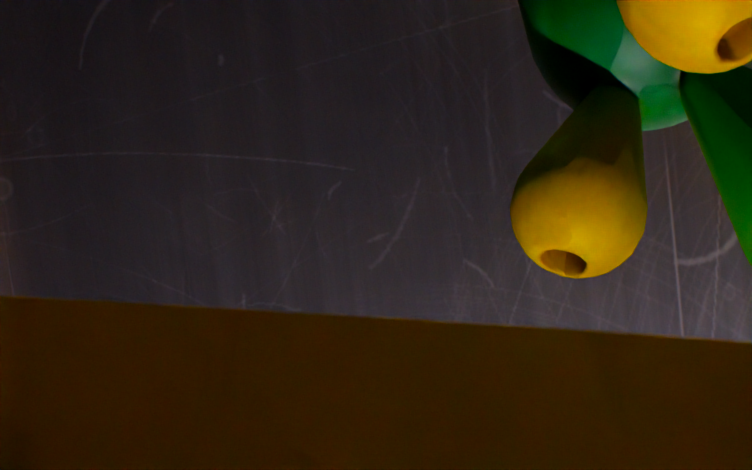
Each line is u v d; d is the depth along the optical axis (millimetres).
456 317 456
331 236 461
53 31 472
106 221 480
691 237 433
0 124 483
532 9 310
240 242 469
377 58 446
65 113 476
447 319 457
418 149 449
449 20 438
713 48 214
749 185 273
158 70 465
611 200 282
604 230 283
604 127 292
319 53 451
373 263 460
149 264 479
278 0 451
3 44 477
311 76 453
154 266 479
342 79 450
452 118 444
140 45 465
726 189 281
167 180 472
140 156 472
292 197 462
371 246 459
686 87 295
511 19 434
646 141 430
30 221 487
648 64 297
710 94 288
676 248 434
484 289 452
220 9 456
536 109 437
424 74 444
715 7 209
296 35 451
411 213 453
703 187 429
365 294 462
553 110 436
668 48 216
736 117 281
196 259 475
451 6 437
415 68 444
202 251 473
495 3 434
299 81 454
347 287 463
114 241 481
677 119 311
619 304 442
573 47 301
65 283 488
